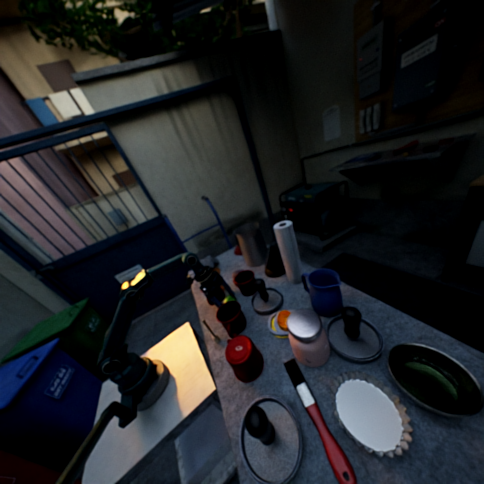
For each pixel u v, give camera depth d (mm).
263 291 568
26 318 1594
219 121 1880
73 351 1362
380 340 373
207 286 547
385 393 317
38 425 920
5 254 1552
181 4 1369
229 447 774
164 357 704
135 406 498
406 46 1048
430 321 1062
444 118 1131
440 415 266
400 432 275
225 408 387
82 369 1231
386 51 1200
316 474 270
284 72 1978
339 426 304
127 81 1495
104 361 480
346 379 353
